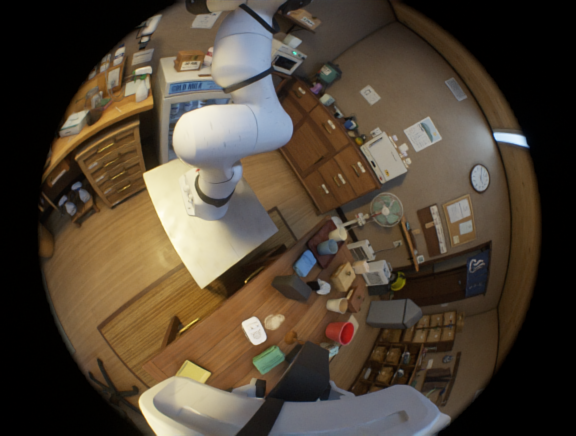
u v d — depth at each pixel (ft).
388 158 3.605
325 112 3.885
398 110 3.346
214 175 0.912
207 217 1.564
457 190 3.112
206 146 0.597
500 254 1.880
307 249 2.176
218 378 0.991
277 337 1.537
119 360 1.009
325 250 2.115
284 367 1.430
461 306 3.875
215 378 0.974
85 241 1.370
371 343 6.242
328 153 4.611
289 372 0.323
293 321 1.720
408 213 4.895
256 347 1.363
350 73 3.487
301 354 0.451
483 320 2.249
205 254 1.505
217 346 1.148
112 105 0.636
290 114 4.710
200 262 1.449
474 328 2.537
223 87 0.633
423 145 3.403
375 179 4.004
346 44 2.511
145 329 1.959
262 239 1.964
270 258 2.704
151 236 2.726
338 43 2.457
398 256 5.914
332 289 2.245
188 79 1.237
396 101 3.194
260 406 0.189
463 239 3.412
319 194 5.611
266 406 0.186
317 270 2.174
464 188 2.860
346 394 0.250
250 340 1.315
